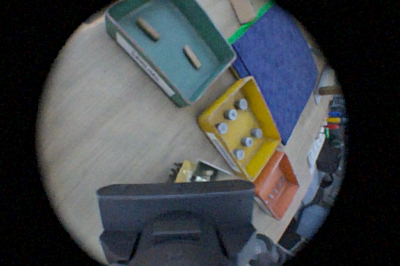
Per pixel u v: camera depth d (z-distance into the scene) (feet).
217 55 0.599
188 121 0.597
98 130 0.450
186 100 0.462
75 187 0.428
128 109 0.488
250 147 0.771
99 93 0.440
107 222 0.297
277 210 0.899
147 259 0.174
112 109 0.464
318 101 1.165
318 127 1.231
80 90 0.413
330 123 7.731
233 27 0.661
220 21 0.624
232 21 0.656
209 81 0.536
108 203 0.294
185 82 0.564
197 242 0.218
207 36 0.547
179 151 0.591
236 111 0.701
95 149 0.451
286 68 0.788
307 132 1.113
